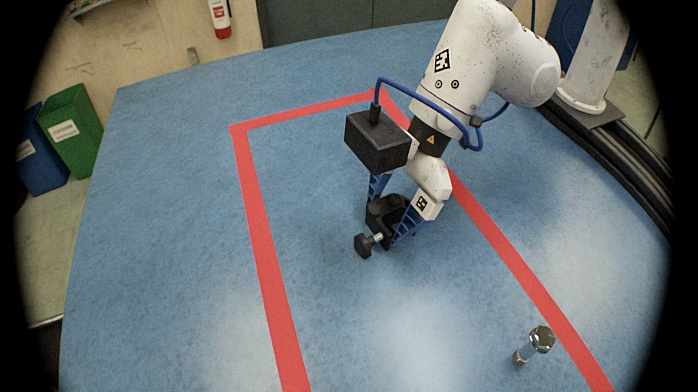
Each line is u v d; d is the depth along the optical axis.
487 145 0.582
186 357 0.343
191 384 0.325
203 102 0.687
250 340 0.358
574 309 0.373
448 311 0.378
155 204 0.493
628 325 0.352
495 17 0.271
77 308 0.375
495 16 0.271
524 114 0.653
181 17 1.735
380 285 0.402
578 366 0.327
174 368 0.335
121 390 0.315
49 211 1.689
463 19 0.287
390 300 0.389
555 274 0.406
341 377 0.333
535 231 0.453
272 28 2.077
